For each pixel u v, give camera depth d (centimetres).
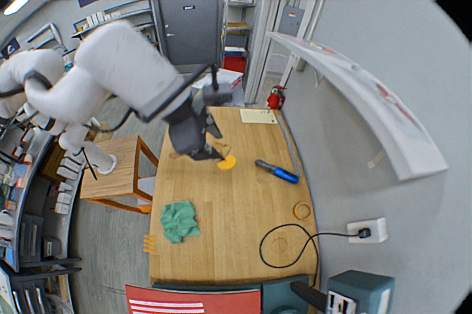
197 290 36.8
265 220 55.3
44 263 48.4
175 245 49.0
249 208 57.6
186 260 46.3
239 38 141.4
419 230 13.2
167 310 24.9
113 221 119.4
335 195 46.6
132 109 18.5
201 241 50.4
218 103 18.5
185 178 63.1
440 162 8.8
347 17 19.0
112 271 93.2
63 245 81.7
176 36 177.3
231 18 144.7
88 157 47.6
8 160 56.8
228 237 51.6
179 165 66.1
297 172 66.4
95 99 13.1
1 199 35.8
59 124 30.0
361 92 13.4
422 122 13.7
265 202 59.0
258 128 79.4
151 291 28.0
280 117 85.3
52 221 91.1
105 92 14.1
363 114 13.4
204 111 22.5
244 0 77.0
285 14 122.3
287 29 149.6
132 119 188.7
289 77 73.4
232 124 80.0
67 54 114.8
